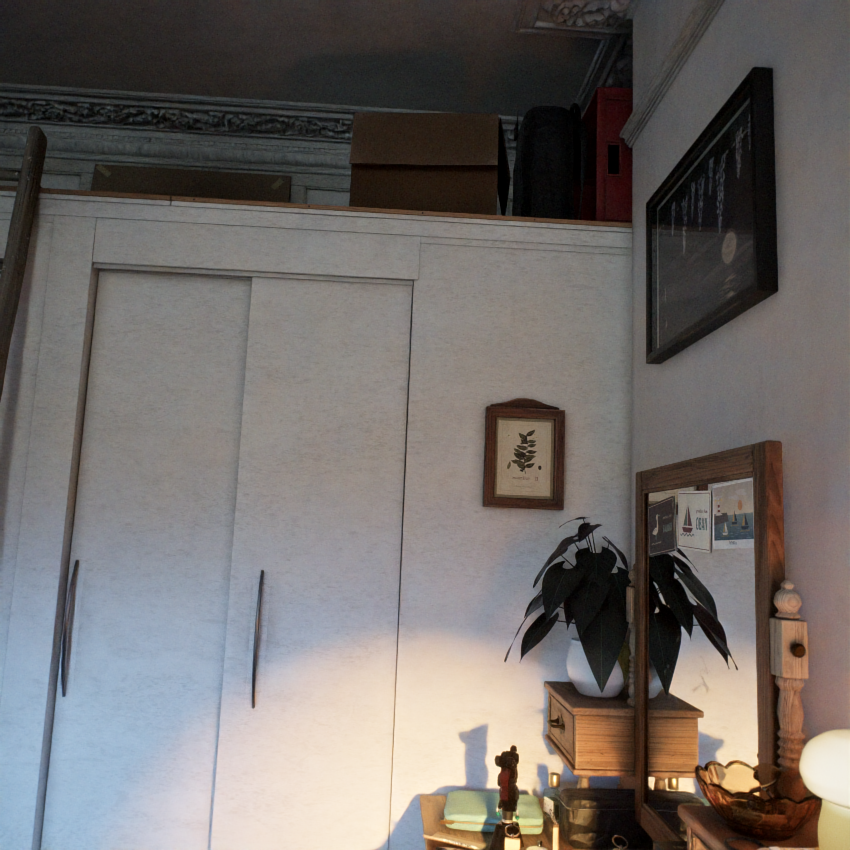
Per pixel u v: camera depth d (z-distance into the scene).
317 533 2.027
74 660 1.981
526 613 1.880
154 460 2.060
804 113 1.263
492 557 2.030
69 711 1.964
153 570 2.021
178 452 2.066
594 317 2.133
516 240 2.144
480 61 2.745
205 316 2.119
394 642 2.000
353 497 2.044
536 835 1.665
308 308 2.107
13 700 1.914
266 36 2.653
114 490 2.044
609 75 2.777
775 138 1.358
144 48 2.747
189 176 3.283
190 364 2.099
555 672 1.999
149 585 2.016
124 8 2.538
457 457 2.061
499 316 2.120
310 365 2.086
